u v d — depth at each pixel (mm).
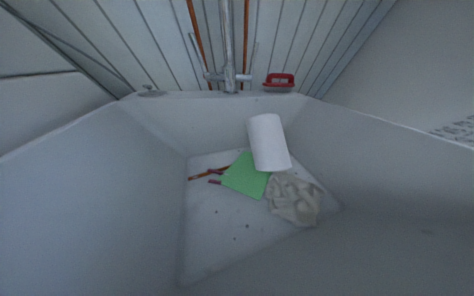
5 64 117
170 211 239
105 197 136
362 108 263
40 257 84
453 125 190
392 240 152
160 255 180
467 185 146
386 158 212
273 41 283
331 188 340
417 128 217
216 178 367
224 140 420
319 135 335
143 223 171
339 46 343
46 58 151
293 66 357
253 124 292
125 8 183
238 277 171
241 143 476
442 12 153
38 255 83
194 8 203
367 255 140
